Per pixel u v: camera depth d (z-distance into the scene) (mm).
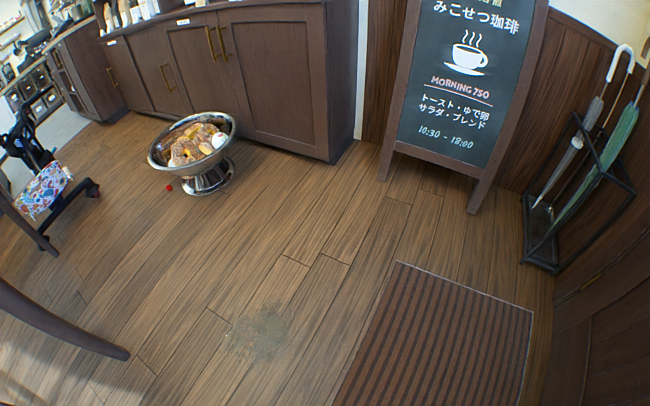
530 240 802
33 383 495
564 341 531
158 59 1121
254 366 670
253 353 695
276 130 1114
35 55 1718
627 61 357
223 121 1129
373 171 1148
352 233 949
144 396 585
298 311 776
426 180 1101
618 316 339
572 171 783
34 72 1822
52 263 889
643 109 328
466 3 572
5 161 1823
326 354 689
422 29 690
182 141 1052
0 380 421
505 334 653
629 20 259
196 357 682
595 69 478
